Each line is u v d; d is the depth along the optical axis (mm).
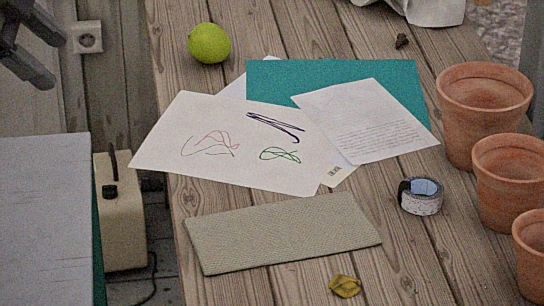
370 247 1602
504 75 1756
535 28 1876
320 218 1644
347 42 2059
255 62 1999
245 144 1799
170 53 2026
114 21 2913
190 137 1816
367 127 1835
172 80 1954
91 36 2898
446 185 1718
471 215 1661
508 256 1588
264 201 1685
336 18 2130
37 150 1762
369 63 2000
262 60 2005
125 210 2708
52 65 2927
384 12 2150
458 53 2030
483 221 1640
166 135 1820
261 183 1720
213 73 1972
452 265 1572
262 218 1639
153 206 3043
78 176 1708
